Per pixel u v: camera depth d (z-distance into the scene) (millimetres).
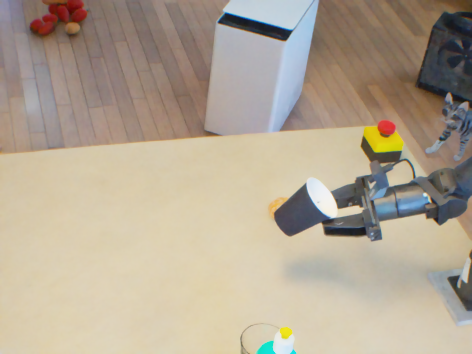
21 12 3806
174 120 3352
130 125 3296
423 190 1545
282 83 3130
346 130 2072
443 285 1719
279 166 1941
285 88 3214
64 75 3485
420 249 1805
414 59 3920
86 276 1635
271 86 3100
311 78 3687
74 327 1545
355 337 1611
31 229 1705
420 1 4357
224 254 1722
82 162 1868
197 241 1739
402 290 1713
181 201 1817
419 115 3594
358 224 1536
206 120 3281
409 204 1547
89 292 1608
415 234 1837
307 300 1662
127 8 3930
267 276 1694
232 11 3044
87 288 1614
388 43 3994
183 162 1909
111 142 3209
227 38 3031
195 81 3561
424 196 1542
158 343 1544
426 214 1553
